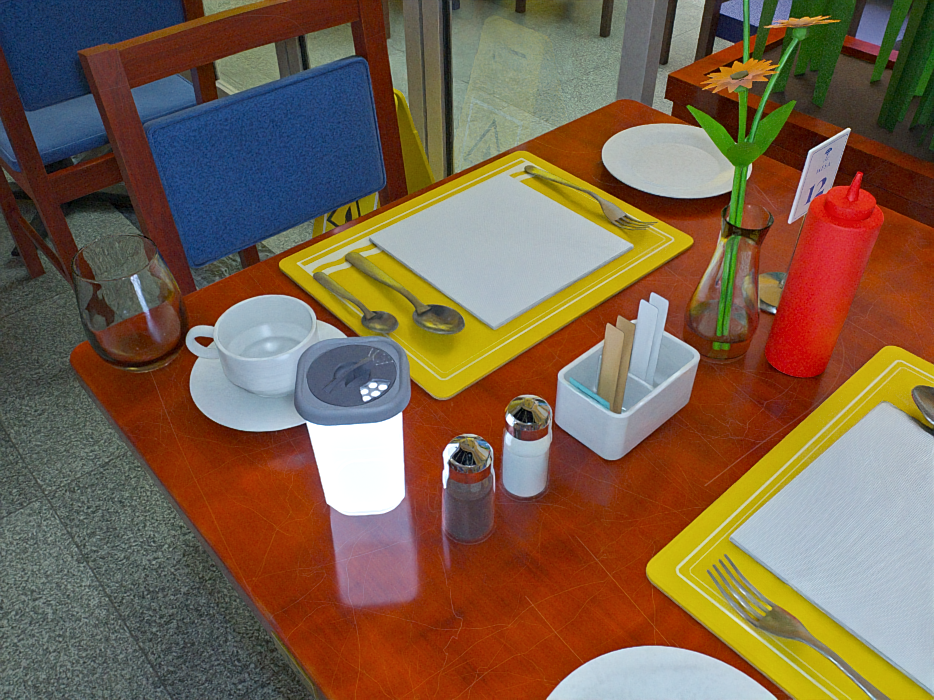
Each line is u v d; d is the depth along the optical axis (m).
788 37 1.367
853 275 0.664
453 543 0.612
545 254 0.866
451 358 0.755
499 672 0.539
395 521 0.628
